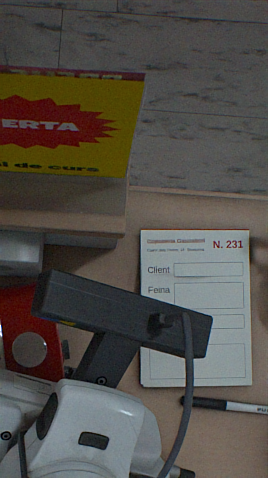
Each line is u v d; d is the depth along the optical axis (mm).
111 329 611
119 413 624
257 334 898
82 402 615
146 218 902
